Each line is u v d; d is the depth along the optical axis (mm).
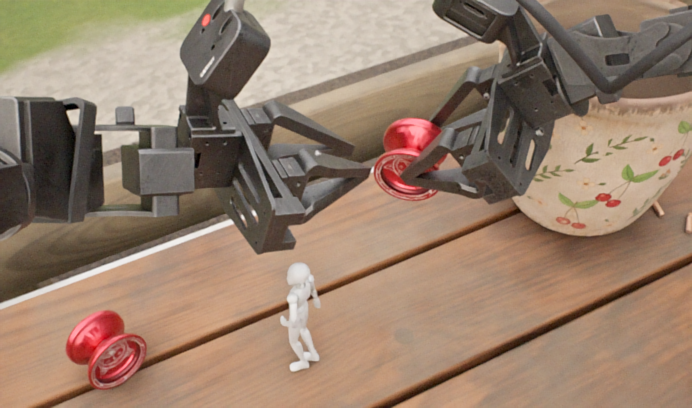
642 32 377
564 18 667
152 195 399
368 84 990
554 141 572
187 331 623
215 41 381
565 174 589
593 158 564
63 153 347
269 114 482
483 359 593
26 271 906
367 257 674
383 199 733
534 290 631
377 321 617
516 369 571
